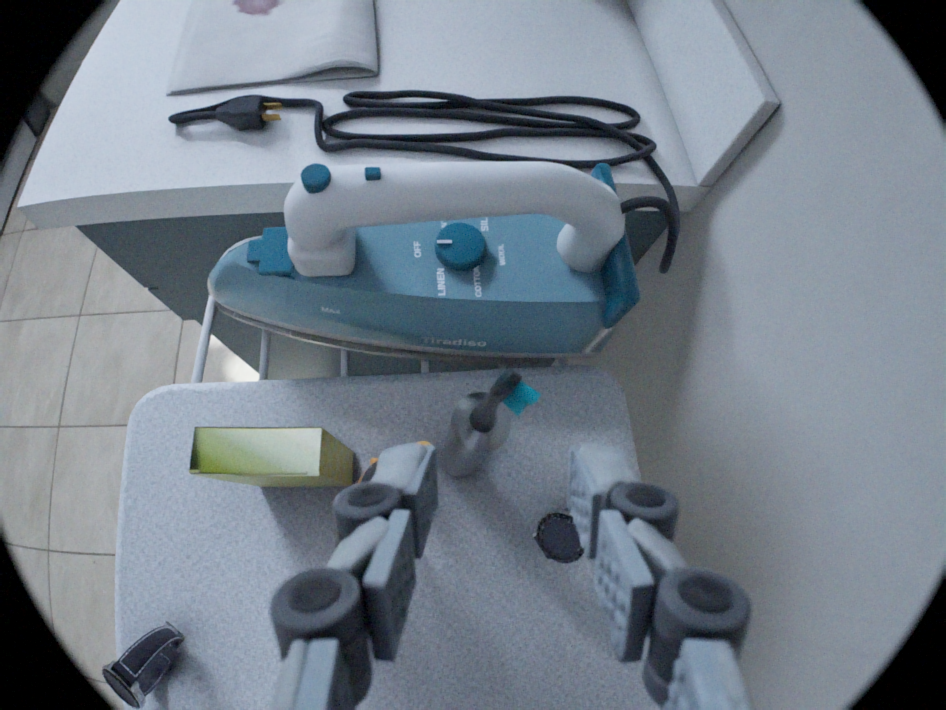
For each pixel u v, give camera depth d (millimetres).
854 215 255
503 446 304
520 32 441
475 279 283
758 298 349
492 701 250
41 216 332
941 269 200
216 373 1180
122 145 342
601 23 464
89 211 340
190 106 363
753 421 360
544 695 254
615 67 438
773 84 309
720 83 345
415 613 263
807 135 284
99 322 1185
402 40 417
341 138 363
